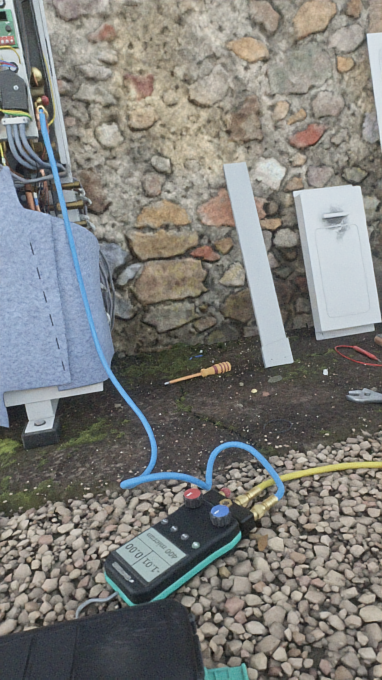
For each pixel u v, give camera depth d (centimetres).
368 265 152.7
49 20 129.6
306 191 155.5
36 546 73.3
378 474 80.2
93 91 135.5
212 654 52.6
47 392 105.7
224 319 163.9
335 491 78.6
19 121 91.7
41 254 98.0
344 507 73.3
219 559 66.7
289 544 67.5
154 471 89.3
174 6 133.5
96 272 110.6
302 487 80.2
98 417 115.6
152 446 95.0
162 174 146.2
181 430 104.3
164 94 140.1
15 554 72.0
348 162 156.8
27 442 102.7
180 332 162.4
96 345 102.7
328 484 79.3
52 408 108.1
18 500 84.4
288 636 53.2
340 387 117.1
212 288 160.5
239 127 145.7
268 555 65.7
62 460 97.3
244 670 46.5
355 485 78.9
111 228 147.7
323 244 150.6
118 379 139.8
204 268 157.9
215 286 160.5
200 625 56.9
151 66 137.2
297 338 159.0
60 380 102.5
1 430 114.7
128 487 76.2
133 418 112.9
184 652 41.5
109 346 117.1
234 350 154.1
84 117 137.8
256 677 49.1
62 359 102.1
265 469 85.6
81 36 132.1
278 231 159.0
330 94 149.0
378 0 143.4
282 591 59.5
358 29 144.9
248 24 139.7
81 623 45.3
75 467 94.4
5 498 85.5
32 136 93.8
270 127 148.5
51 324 100.9
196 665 41.4
